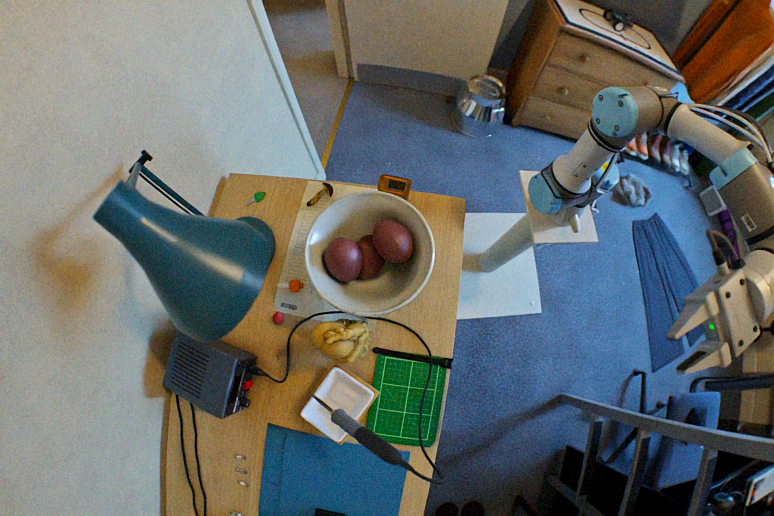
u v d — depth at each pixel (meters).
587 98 1.171
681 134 0.265
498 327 1.221
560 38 0.914
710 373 1.034
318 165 1.319
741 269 0.130
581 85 1.110
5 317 0.149
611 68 0.949
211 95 0.513
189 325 0.191
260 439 0.437
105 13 0.204
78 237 0.268
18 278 0.172
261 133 0.773
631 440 0.893
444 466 1.021
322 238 0.439
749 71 0.520
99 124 0.269
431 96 1.669
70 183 0.243
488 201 1.424
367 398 0.426
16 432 0.126
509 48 1.433
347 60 1.602
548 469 0.980
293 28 2.009
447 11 1.104
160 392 0.448
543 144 1.551
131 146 0.343
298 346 0.497
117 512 0.248
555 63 1.045
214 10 0.420
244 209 0.589
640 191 1.391
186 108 0.450
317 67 1.791
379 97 1.668
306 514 0.383
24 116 0.149
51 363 0.211
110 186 0.317
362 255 0.452
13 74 0.115
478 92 1.319
